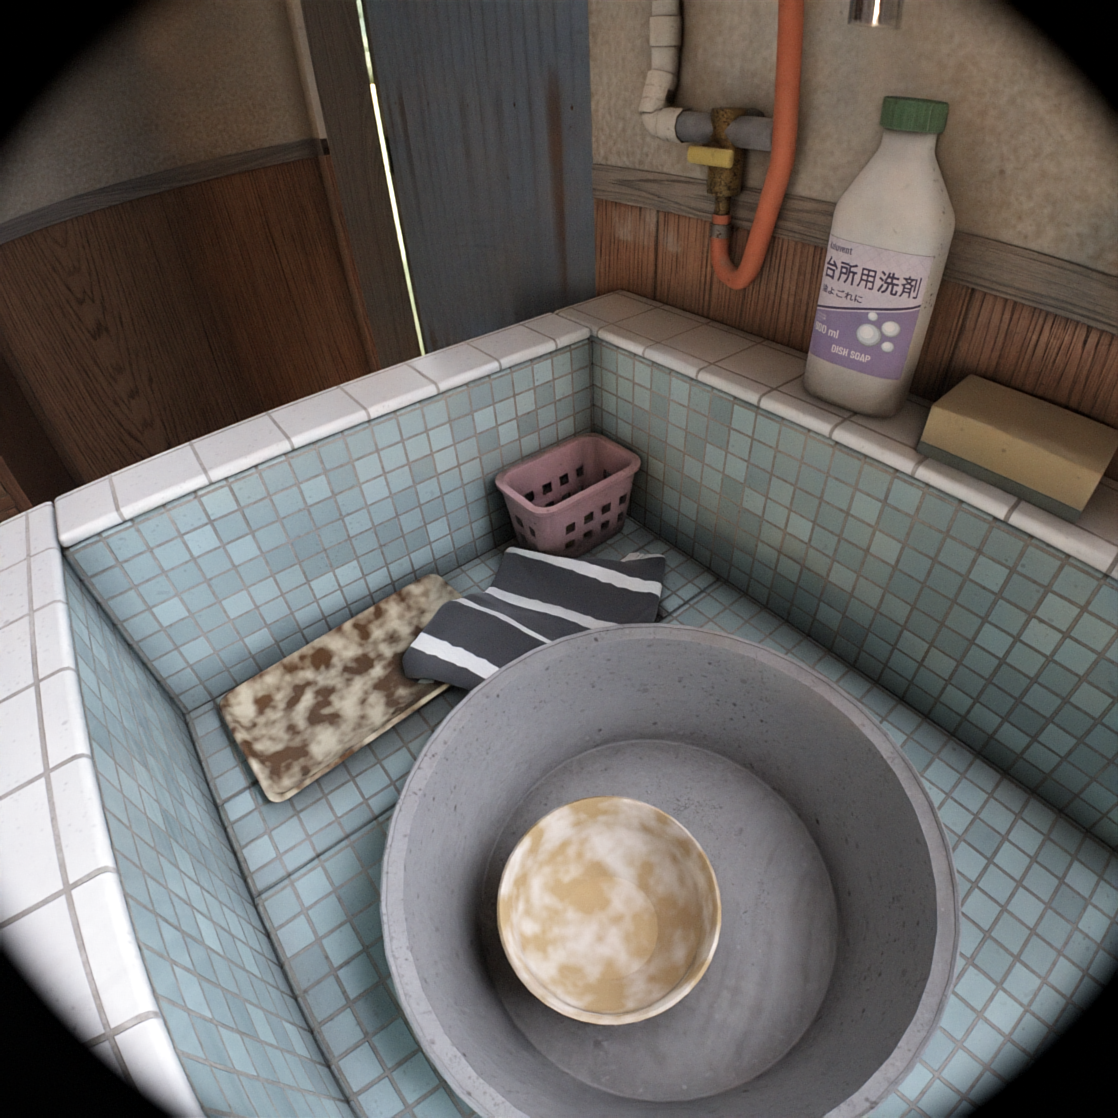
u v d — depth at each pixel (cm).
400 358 138.8
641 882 34.8
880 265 34.6
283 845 38.9
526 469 57.2
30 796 21.7
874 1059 22.5
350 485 47.2
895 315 35.6
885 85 34.6
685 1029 29.9
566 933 33.1
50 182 84.0
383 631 52.4
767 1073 27.5
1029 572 33.2
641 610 51.9
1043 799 38.2
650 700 42.1
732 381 45.3
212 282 109.5
